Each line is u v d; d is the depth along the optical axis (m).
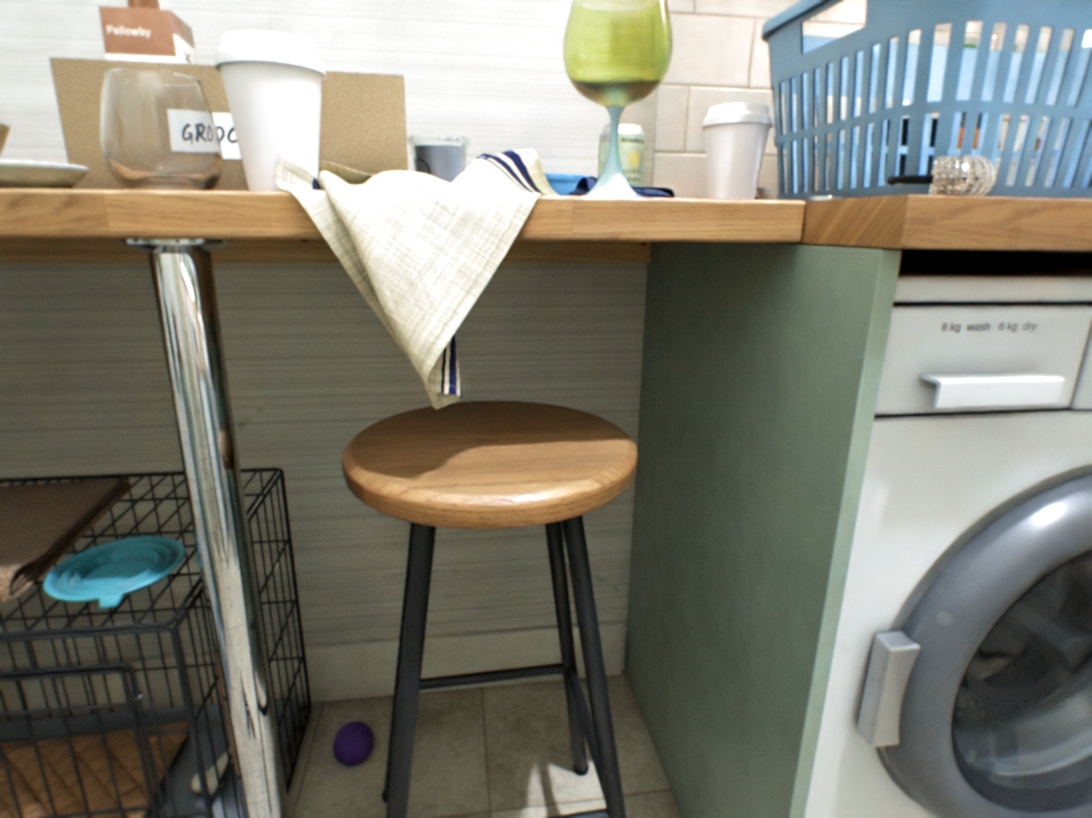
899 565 0.594
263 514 1.075
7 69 0.843
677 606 0.947
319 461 1.063
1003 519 0.583
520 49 0.927
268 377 1.011
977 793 0.644
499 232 0.523
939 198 0.445
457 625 1.193
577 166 0.986
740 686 0.737
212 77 0.623
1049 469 0.588
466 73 0.926
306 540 1.100
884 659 0.593
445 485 0.553
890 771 0.681
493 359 1.055
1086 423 0.579
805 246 0.574
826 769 0.658
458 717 1.146
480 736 1.104
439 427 0.714
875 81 0.796
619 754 1.069
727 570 0.764
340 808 0.963
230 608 0.627
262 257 0.936
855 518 0.537
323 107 0.652
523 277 1.024
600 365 1.085
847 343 0.516
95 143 0.618
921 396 0.540
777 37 0.712
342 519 1.098
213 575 0.614
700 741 0.868
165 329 0.546
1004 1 0.492
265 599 1.121
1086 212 0.465
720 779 0.802
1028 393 0.524
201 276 0.545
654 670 1.071
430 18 0.899
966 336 0.530
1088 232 0.470
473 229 0.518
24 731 1.073
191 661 1.119
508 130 0.957
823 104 0.651
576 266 1.031
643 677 1.138
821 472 0.559
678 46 0.949
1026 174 0.555
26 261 0.892
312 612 1.141
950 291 0.518
